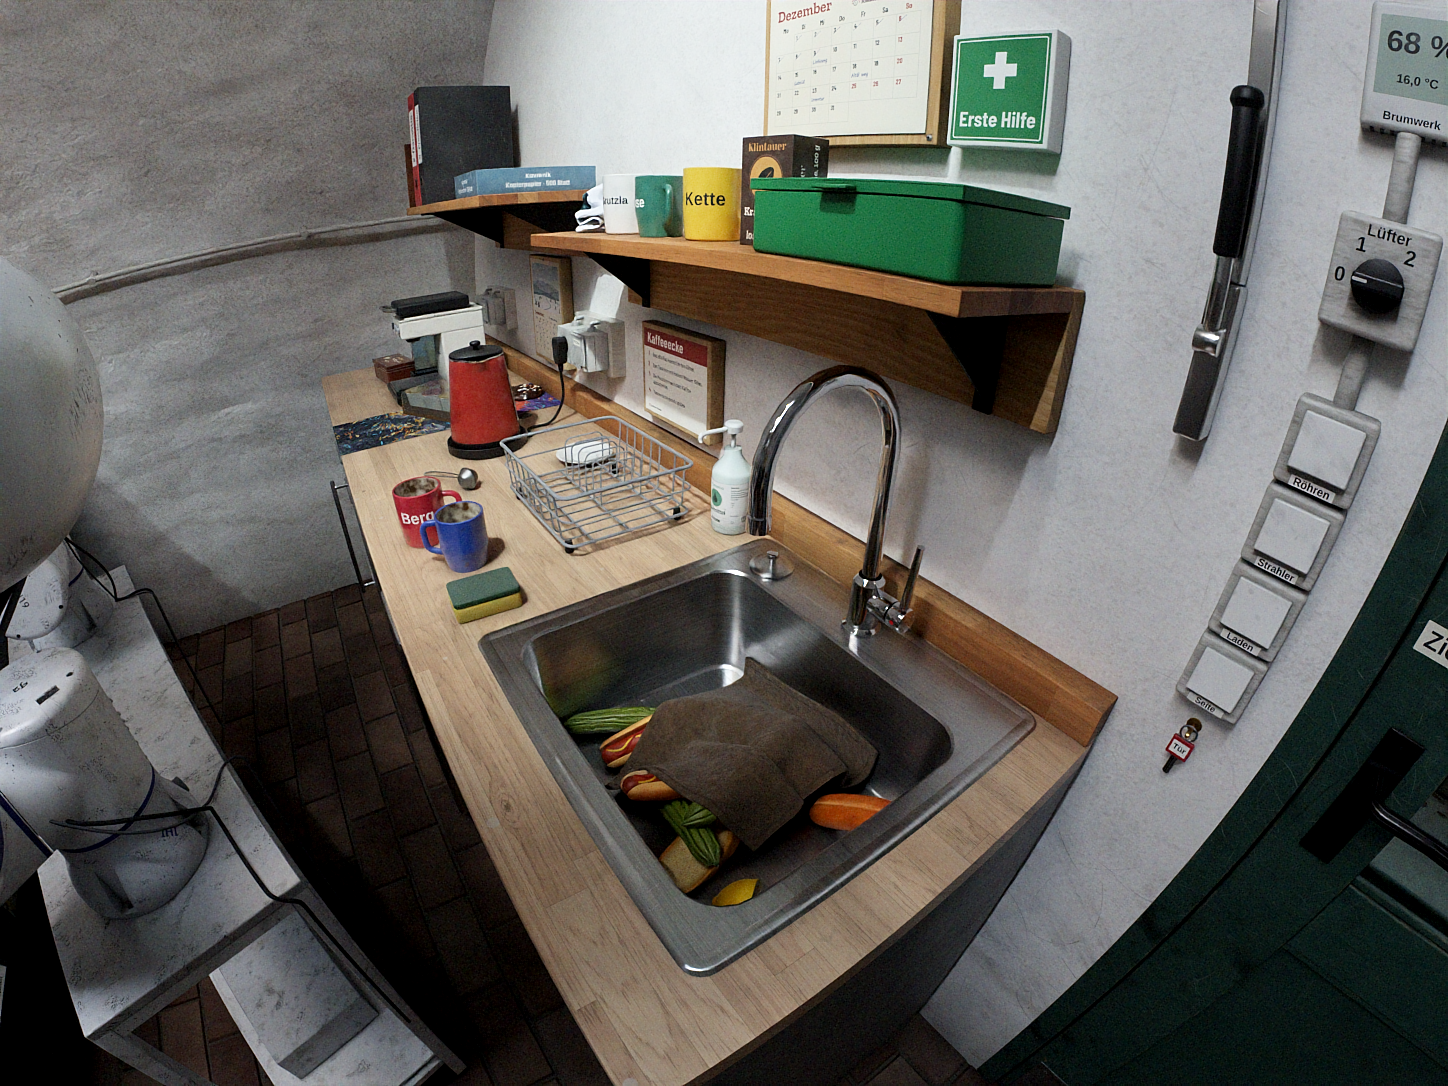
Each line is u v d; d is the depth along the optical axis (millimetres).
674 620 930
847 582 905
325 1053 855
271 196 1561
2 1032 574
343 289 1933
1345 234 301
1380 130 264
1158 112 412
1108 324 529
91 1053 811
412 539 976
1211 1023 570
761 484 589
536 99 1381
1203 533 505
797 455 987
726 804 679
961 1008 995
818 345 835
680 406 1175
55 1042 691
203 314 1671
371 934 1235
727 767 717
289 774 1612
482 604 822
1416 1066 331
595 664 876
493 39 1504
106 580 1097
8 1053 561
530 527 1051
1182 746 548
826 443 924
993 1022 925
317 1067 843
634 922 475
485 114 1402
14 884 374
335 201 1704
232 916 541
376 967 1163
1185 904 580
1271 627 429
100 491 1721
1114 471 570
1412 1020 339
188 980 484
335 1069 848
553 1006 1137
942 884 500
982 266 443
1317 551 383
